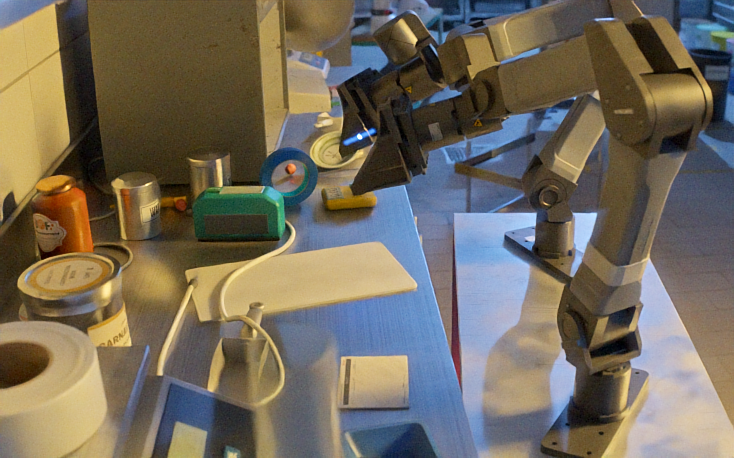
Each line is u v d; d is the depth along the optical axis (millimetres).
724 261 3290
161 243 1331
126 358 795
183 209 1453
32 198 1283
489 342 1134
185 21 1448
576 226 1485
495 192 4086
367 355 1007
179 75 1483
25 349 719
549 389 1022
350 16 2104
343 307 1120
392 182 1096
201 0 1434
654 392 1001
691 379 1021
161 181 1557
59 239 1191
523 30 1217
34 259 1279
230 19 1447
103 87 1491
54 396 637
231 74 1483
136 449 704
